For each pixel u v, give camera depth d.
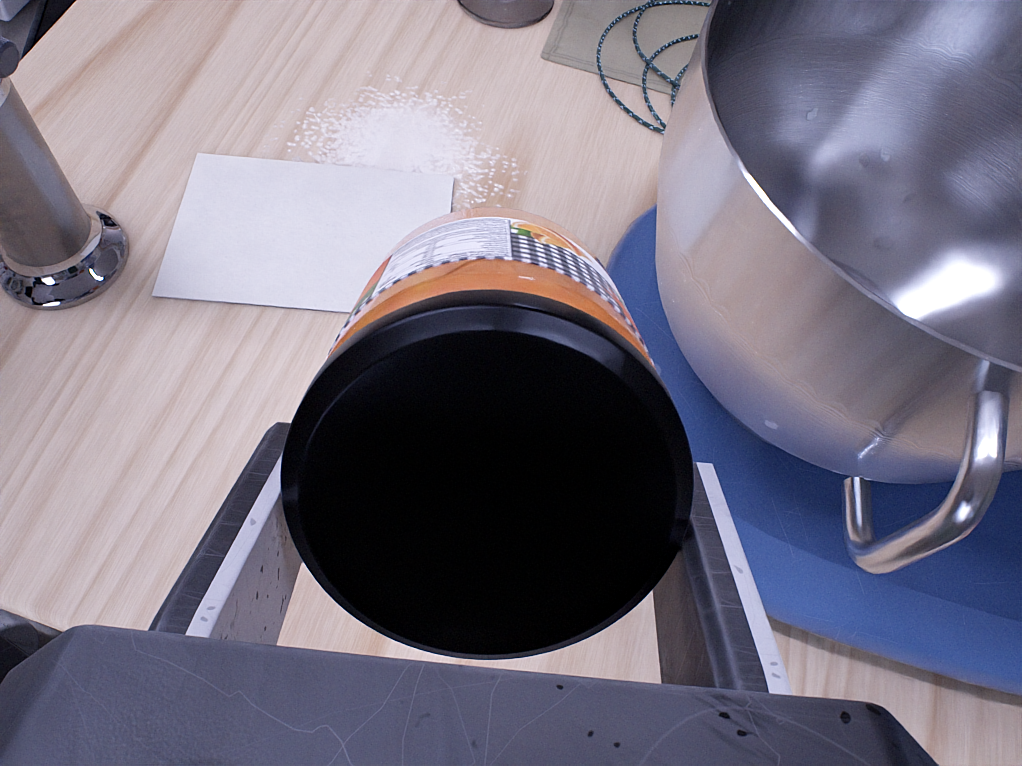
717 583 0.114
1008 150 0.331
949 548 0.329
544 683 0.083
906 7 0.312
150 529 0.340
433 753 0.075
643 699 0.082
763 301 0.226
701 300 0.255
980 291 0.349
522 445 0.115
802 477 0.339
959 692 0.335
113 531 0.338
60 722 0.074
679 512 0.120
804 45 0.325
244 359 0.384
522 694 0.081
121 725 0.075
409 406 0.112
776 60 0.326
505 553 0.122
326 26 0.506
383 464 0.116
